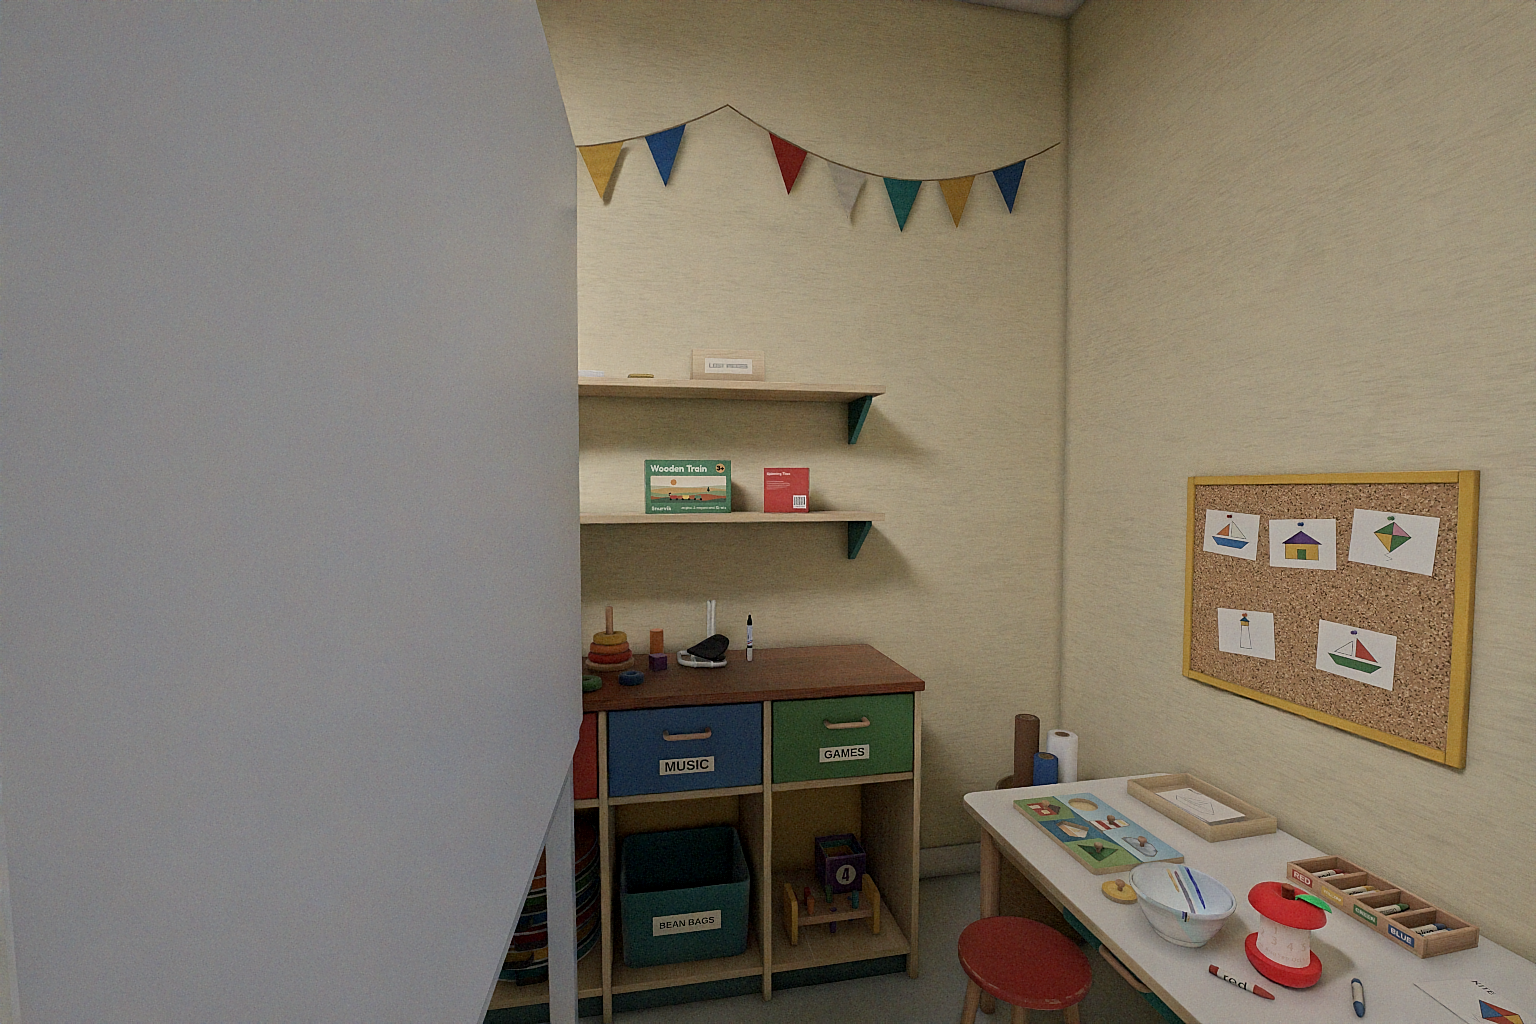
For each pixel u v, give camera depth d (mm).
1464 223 1131
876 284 2099
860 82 2063
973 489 2190
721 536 2038
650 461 1852
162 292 197
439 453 441
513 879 633
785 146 1997
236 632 231
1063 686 2264
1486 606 1108
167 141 198
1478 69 1102
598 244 1935
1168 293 1794
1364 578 1295
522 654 685
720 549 2039
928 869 2207
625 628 1994
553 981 1106
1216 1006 959
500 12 599
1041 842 1426
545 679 810
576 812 1965
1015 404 2207
